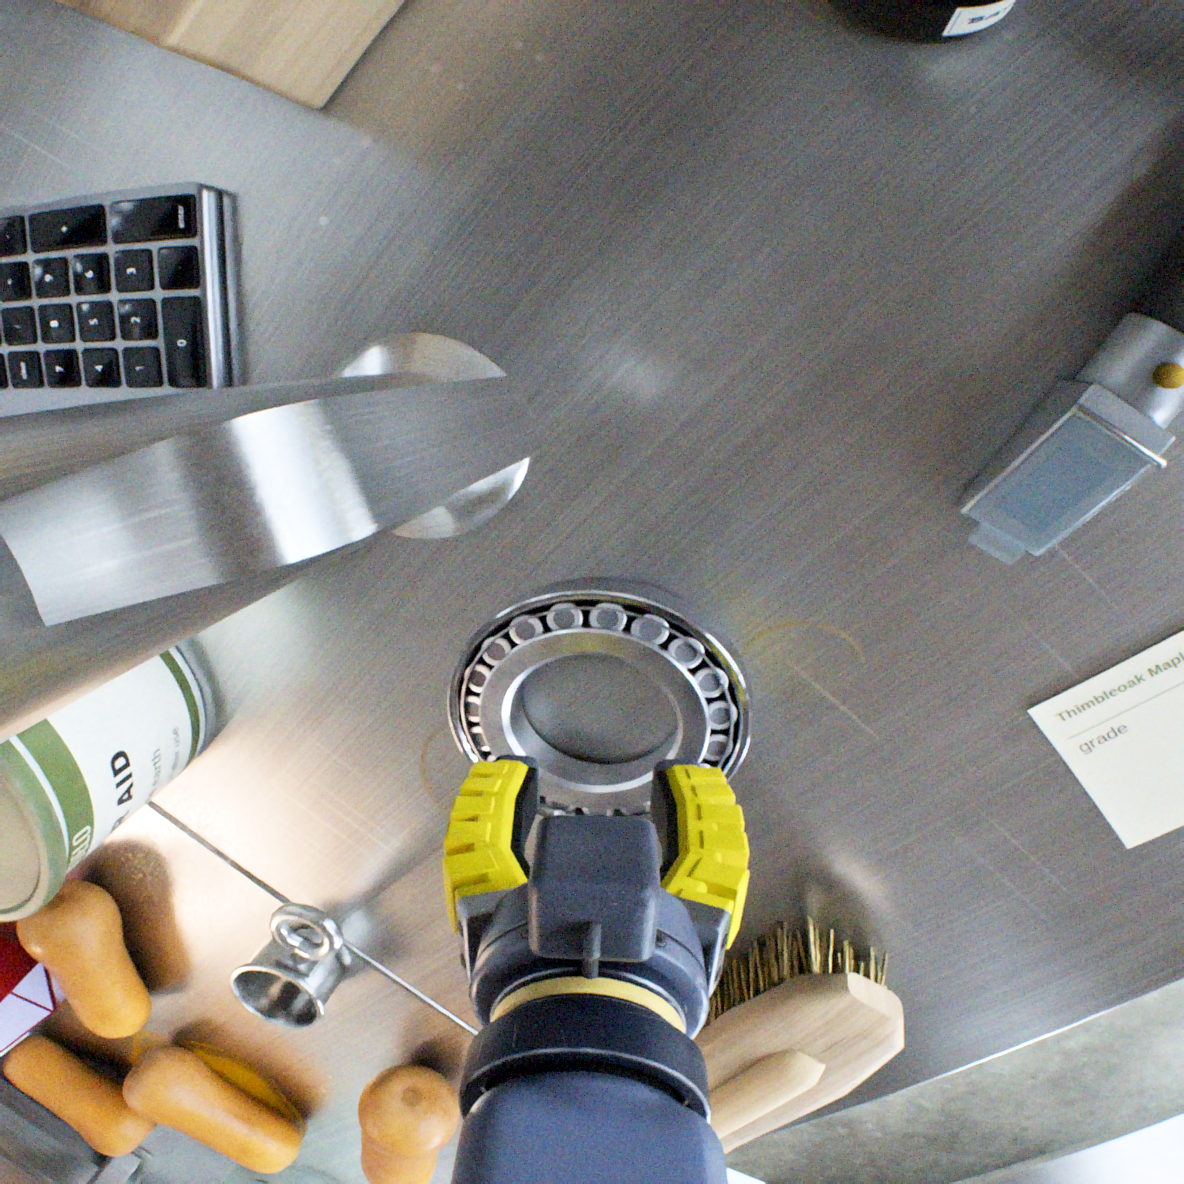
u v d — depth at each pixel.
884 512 0.244
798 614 0.270
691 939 0.169
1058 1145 1.502
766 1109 0.323
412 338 0.255
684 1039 0.143
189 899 0.457
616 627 0.272
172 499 0.085
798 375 0.231
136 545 0.090
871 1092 0.380
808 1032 0.303
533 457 0.269
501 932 0.170
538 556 0.287
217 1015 0.517
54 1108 0.580
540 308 0.242
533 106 0.209
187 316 0.264
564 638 0.276
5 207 0.260
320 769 0.373
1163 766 0.254
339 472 0.090
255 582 0.153
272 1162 0.525
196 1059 0.537
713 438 0.248
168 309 0.264
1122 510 0.220
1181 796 0.257
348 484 0.091
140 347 0.276
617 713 0.312
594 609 0.271
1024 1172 1.275
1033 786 0.275
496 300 0.245
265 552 0.088
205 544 0.087
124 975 0.478
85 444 0.114
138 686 0.332
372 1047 0.482
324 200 0.241
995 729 0.269
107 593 0.095
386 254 0.246
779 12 0.175
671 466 0.257
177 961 0.496
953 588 0.249
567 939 0.147
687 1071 0.136
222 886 0.441
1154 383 0.177
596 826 0.157
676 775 0.238
